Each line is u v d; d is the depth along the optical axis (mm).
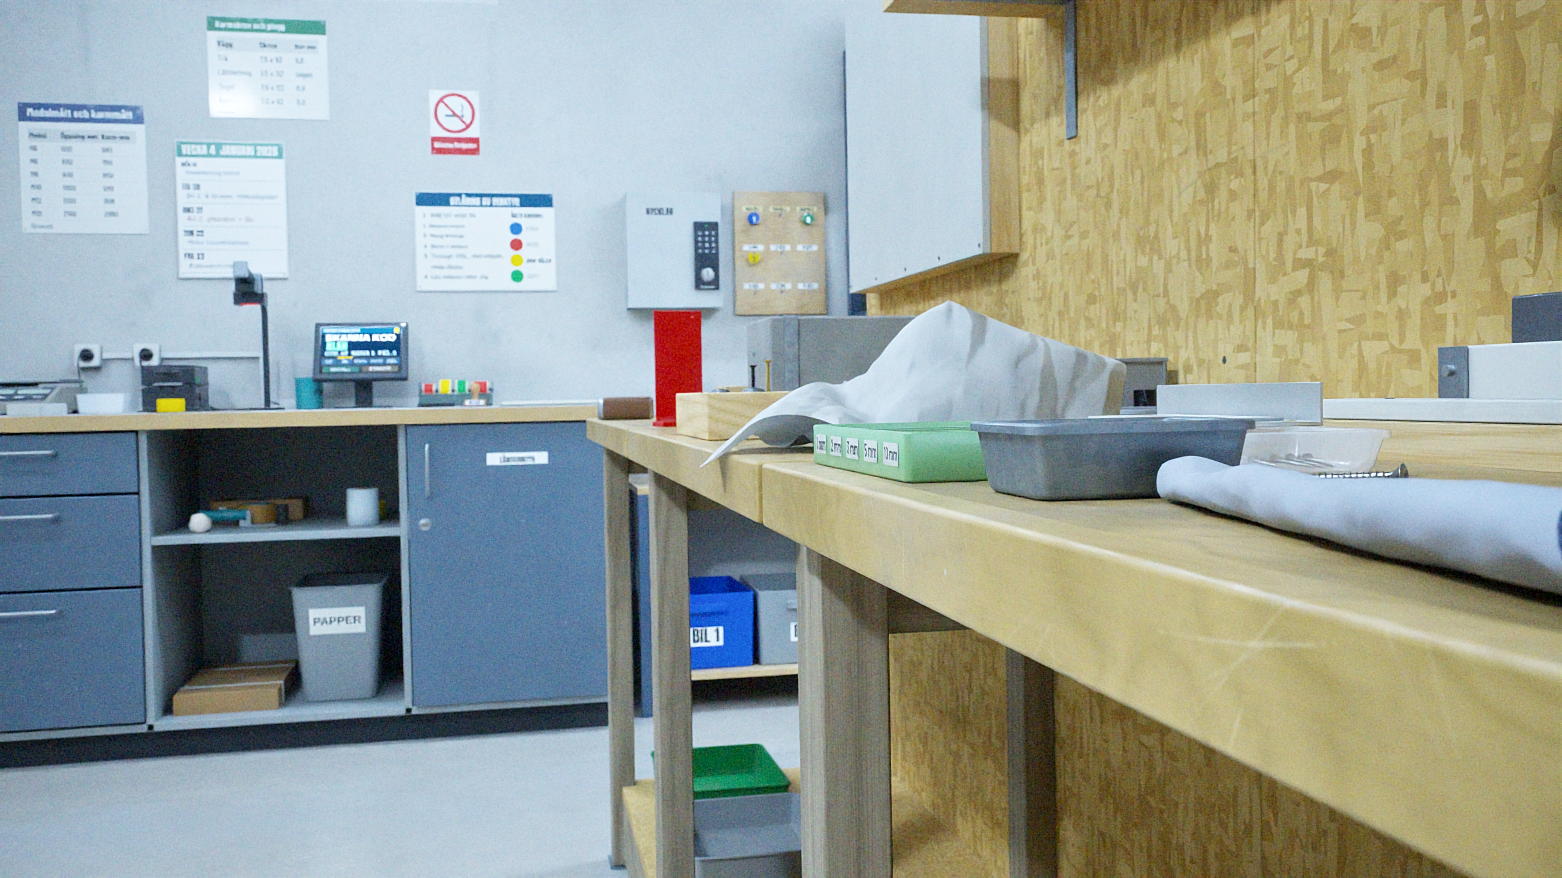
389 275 4304
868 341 1960
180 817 3131
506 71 4361
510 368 4384
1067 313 1855
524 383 4394
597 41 4415
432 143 4318
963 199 2083
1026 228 1993
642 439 1631
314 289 4261
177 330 4186
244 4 4204
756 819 2434
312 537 3692
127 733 3650
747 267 4512
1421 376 1144
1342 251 1247
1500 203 1051
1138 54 1633
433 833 2972
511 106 4366
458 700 3750
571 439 3794
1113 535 408
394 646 4312
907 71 2353
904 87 2372
